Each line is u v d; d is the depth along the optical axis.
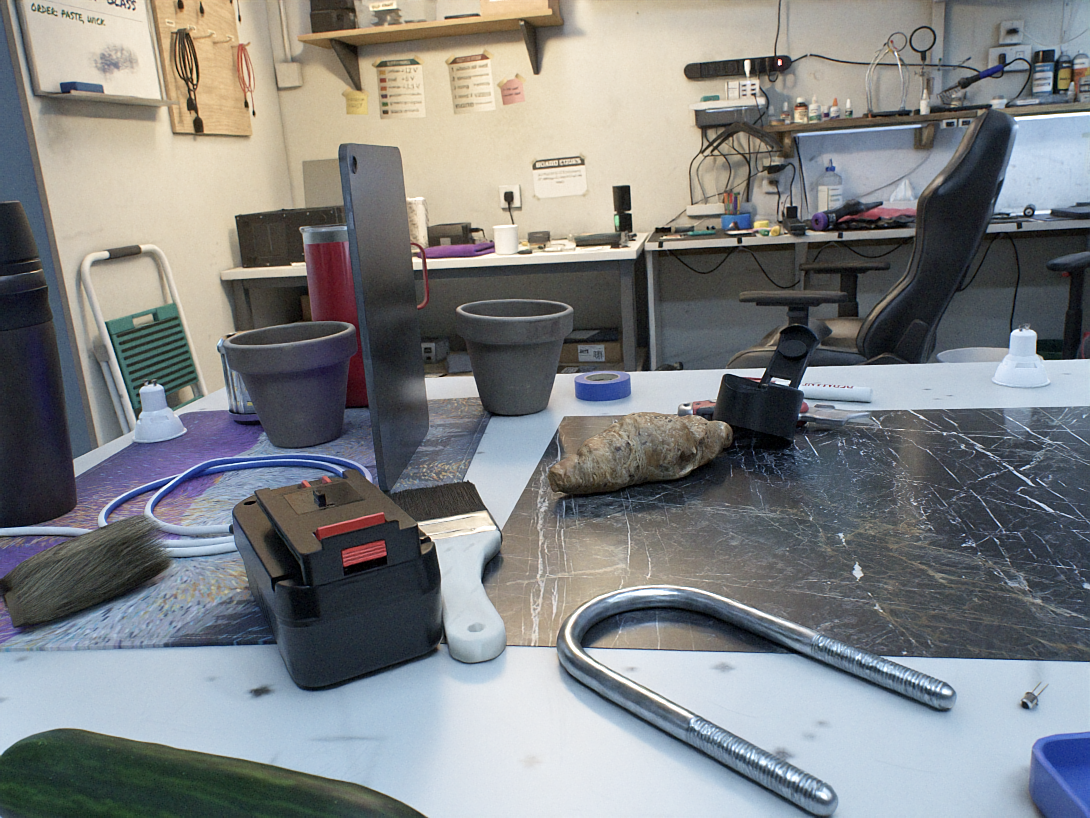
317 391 0.780
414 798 0.343
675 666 0.419
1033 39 3.016
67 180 2.437
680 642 0.439
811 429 0.756
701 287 3.568
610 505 0.620
